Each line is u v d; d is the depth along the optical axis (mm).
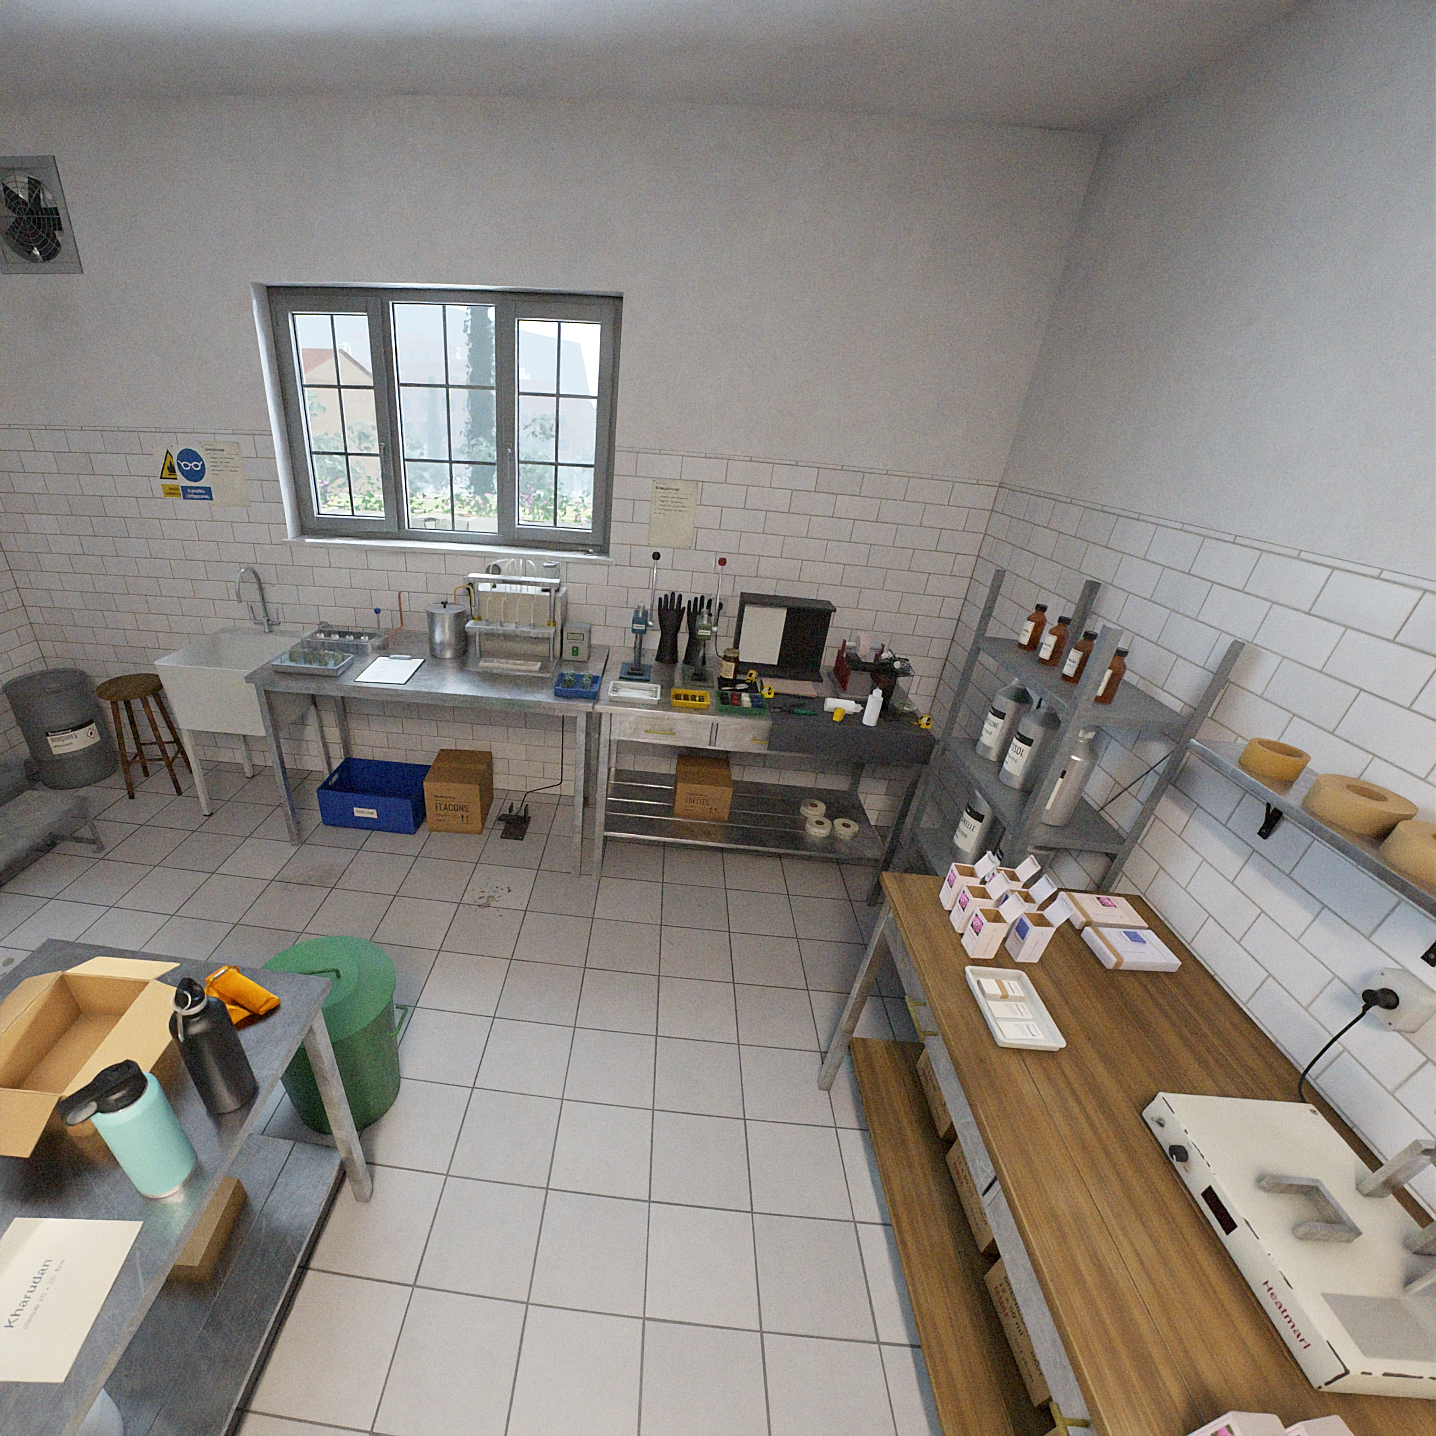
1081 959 1502
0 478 3085
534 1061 2223
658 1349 1519
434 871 3083
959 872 1640
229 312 2647
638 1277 1657
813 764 3503
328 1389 1407
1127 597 1899
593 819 3549
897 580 2977
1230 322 1565
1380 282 1203
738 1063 2260
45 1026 1152
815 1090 2177
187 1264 1346
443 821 3323
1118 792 1874
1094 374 2112
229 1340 1304
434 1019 2347
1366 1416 767
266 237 2499
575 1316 1571
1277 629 1395
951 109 2069
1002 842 2033
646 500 2909
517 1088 2127
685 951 2728
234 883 2910
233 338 2697
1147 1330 850
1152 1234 962
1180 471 1712
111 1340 809
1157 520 1790
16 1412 737
